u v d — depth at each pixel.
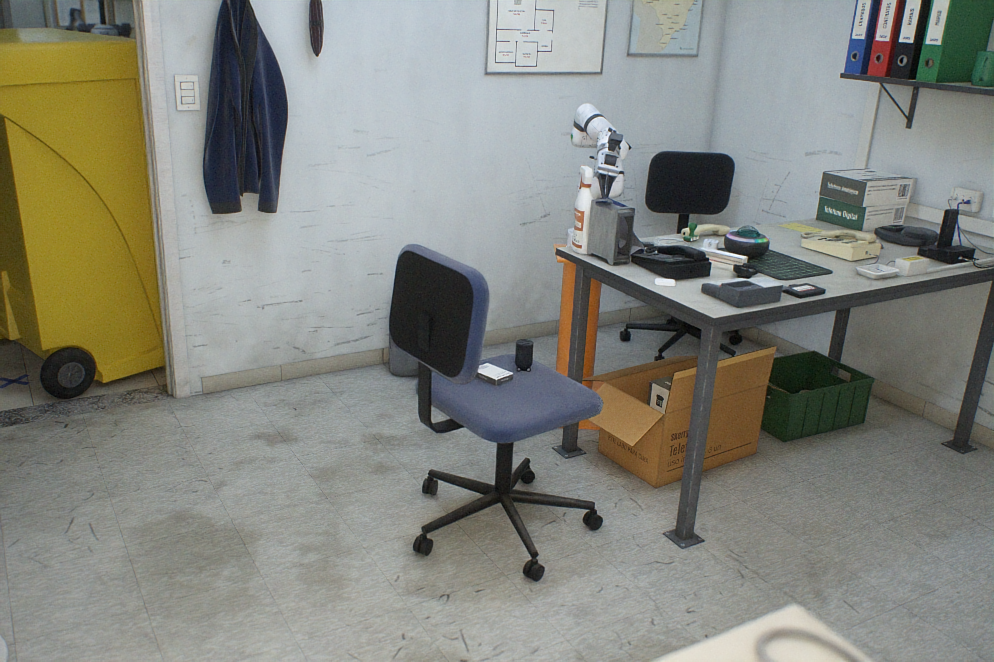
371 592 2.395
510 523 2.739
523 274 4.110
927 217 3.441
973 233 3.311
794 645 1.155
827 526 2.800
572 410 2.455
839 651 1.137
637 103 4.123
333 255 3.605
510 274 4.074
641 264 2.775
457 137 3.714
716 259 2.828
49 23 8.856
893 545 2.716
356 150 3.511
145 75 3.055
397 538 2.638
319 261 3.583
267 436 3.202
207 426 3.255
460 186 3.796
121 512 2.704
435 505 2.817
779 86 3.997
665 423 2.892
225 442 3.147
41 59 3.018
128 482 2.868
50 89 3.079
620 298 4.457
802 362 3.672
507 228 3.985
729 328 2.490
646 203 4.212
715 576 2.529
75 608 2.283
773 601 2.433
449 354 2.253
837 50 3.710
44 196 3.176
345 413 3.403
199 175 3.240
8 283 3.437
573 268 3.307
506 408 2.443
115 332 3.512
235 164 3.199
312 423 3.313
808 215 3.957
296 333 3.634
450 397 2.491
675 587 2.473
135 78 3.272
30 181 3.128
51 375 3.327
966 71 3.137
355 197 3.572
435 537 2.651
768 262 2.890
